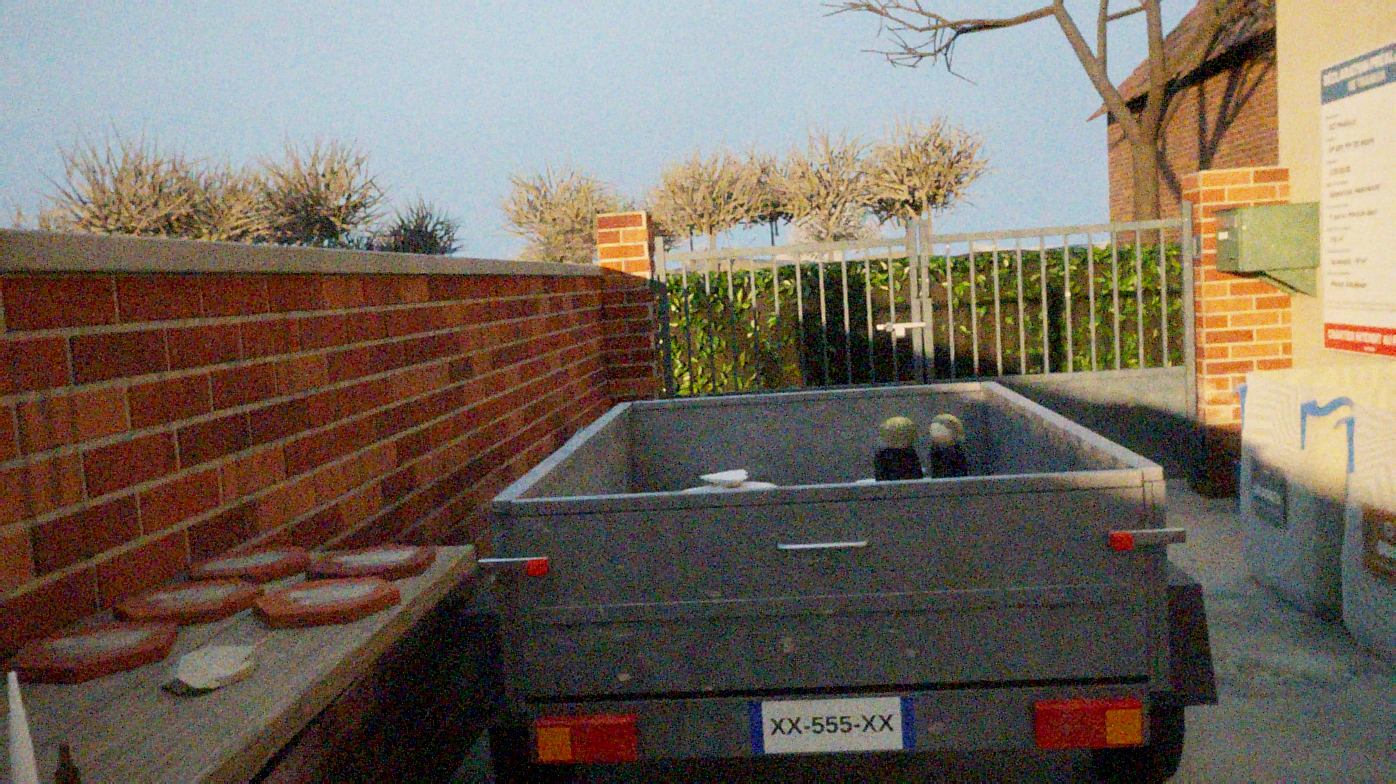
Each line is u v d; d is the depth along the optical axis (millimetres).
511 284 3814
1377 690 3053
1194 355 5499
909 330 8190
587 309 5252
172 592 1511
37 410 1386
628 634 1941
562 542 1934
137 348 1604
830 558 1900
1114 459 1989
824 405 3395
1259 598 3918
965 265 8182
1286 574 3780
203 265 1771
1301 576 3680
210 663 1183
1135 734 1869
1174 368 5517
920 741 1935
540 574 1901
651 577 1928
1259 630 3591
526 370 3951
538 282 4225
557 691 1961
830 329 8242
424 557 1622
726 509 1906
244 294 1931
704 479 3137
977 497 1871
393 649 2531
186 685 1148
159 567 1629
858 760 2827
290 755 2001
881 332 8198
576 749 1951
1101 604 1872
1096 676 1884
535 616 1945
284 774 1984
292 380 2098
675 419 3435
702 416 3428
